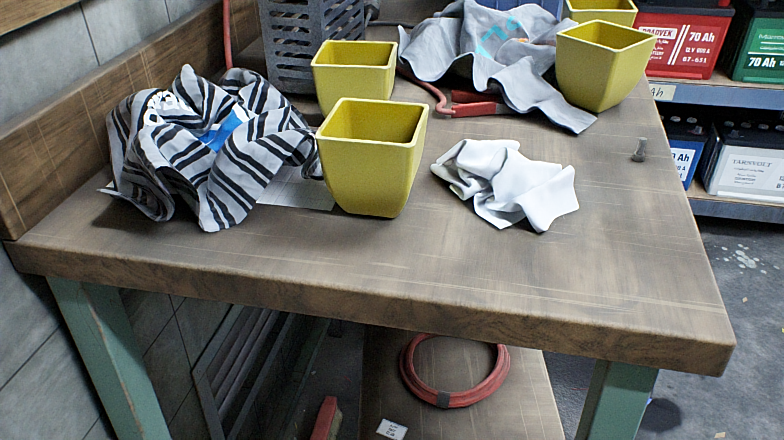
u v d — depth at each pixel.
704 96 1.737
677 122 1.920
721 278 1.819
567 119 0.713
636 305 0.469
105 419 0.731
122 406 0.680
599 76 0.703
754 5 1.650
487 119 0.736
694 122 1.915
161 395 0.852
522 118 0.737
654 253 0.521
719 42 1.677
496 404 0.909
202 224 0.548
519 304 0.470
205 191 0.593
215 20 0.837
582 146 0.678
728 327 0.449
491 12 0.815
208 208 0.576
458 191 0.595
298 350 1.455
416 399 0.916
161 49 0.719
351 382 1.503
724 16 1.636
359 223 0.559
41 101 0.568
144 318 0.786
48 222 0.563
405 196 0.529
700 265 0.508
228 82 0.649
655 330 0.448
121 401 0.674
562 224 0.556
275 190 0.606
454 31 0.852
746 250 1.929
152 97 0.576
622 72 0.703
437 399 0.896
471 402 0.898
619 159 0.654
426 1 1.150
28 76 0.555
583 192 0.601
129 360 0.660
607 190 0.603
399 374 0.956
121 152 0.606
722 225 2.040
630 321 0.454
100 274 0.540
